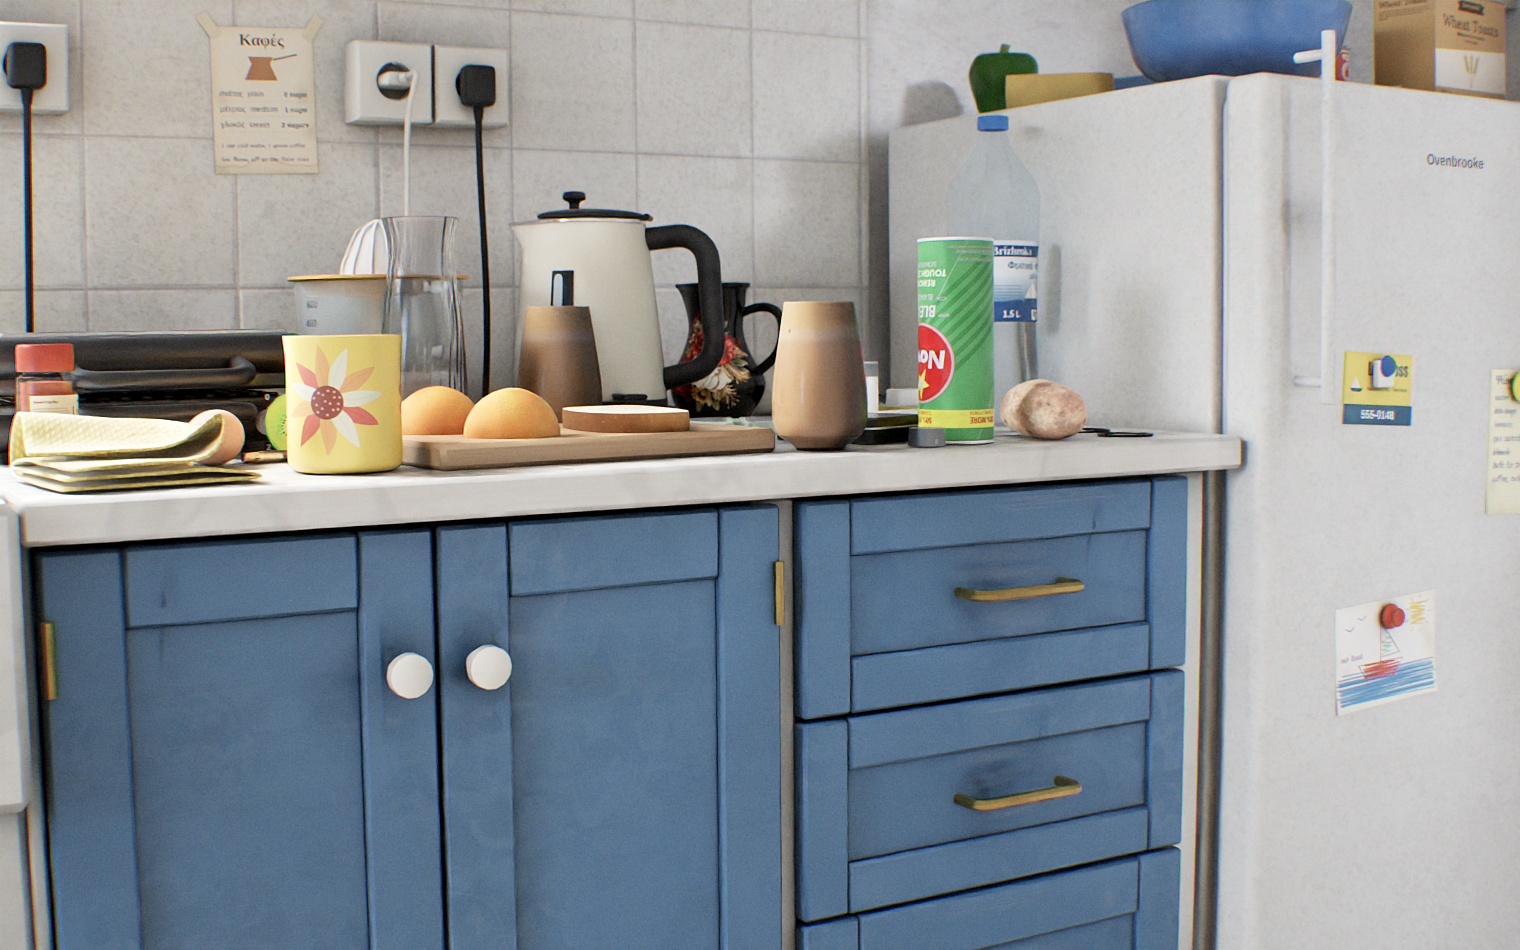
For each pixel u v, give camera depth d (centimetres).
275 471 131.4
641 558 133.3
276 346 149.5
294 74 177.3
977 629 150.1
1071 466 151.3
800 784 142.3
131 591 114.9
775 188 205.9
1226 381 165.5
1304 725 165.7
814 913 142.9
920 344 153.7
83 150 167.8
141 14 169.6
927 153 203.0
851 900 144.8
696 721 137.3
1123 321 175.8
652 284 176.6
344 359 126.1
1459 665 176.7
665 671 135.7
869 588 144.3
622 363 172.0
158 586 115.8
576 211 172.0
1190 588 163.9
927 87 216.7
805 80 207.0
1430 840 176.3
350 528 184.5
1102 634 156.1
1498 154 175.0
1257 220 159.5
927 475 143.9
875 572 144.5
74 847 114.0
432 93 181.7
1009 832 152.9
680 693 136.5
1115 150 175.4
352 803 124.0
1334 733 167.9
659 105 197.9
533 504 127.0
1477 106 172.9
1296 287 161.4
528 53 189.8
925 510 145.7
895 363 210.7
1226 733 165.9
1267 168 158.9
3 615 108.4
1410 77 184.8
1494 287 175.7
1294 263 161.1
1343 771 168.9
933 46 216.7
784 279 207.3
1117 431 169.5
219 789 119.3
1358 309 165.8
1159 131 169.8
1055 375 185.4
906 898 147.4
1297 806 166.0
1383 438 168.6
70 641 113.2
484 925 128.8
